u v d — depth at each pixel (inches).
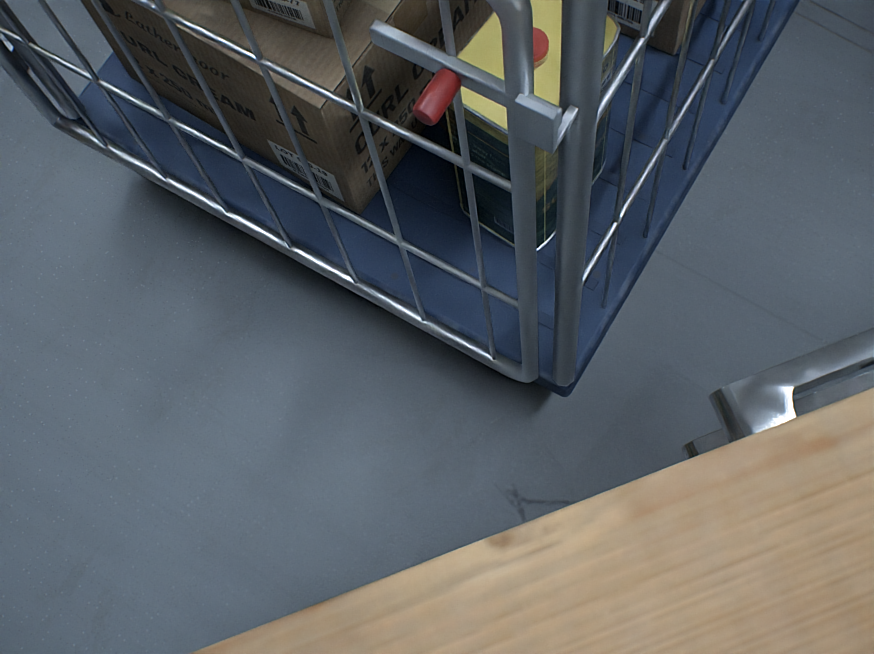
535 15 40.81
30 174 59.58
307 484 53.02
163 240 57.71
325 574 51.60
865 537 20.28
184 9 43.02
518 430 53.04
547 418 53.11
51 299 57.15
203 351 55.59
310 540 52.16
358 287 47.82
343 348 55.05
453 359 54.42
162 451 54.11
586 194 29.92
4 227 58.69
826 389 28.71
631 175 49.63
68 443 54.62
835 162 56.12
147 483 53.66
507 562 20.64
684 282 54.73
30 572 52.73
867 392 21.12
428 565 20.73
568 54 23.60
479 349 46.42
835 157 56.21
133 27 46.20
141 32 46.06
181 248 57.49
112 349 56.01
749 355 53.31
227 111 47.61
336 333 55.33
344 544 51.97
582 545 20.63
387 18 42.06
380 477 52.85
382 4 42.25
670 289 54.68
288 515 52.62
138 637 51.36
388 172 50.17
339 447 53.47
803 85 57.63
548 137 24.56
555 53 40.21
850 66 57.76
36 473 54.26
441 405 53.73
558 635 20.16
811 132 56.75
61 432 54.83
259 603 51.42
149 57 48.46
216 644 20.60
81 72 42.59
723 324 53.90
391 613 20.51
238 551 52.26
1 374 56.06
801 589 20.08
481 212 47.93
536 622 20.26
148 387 55.21
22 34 42.65
